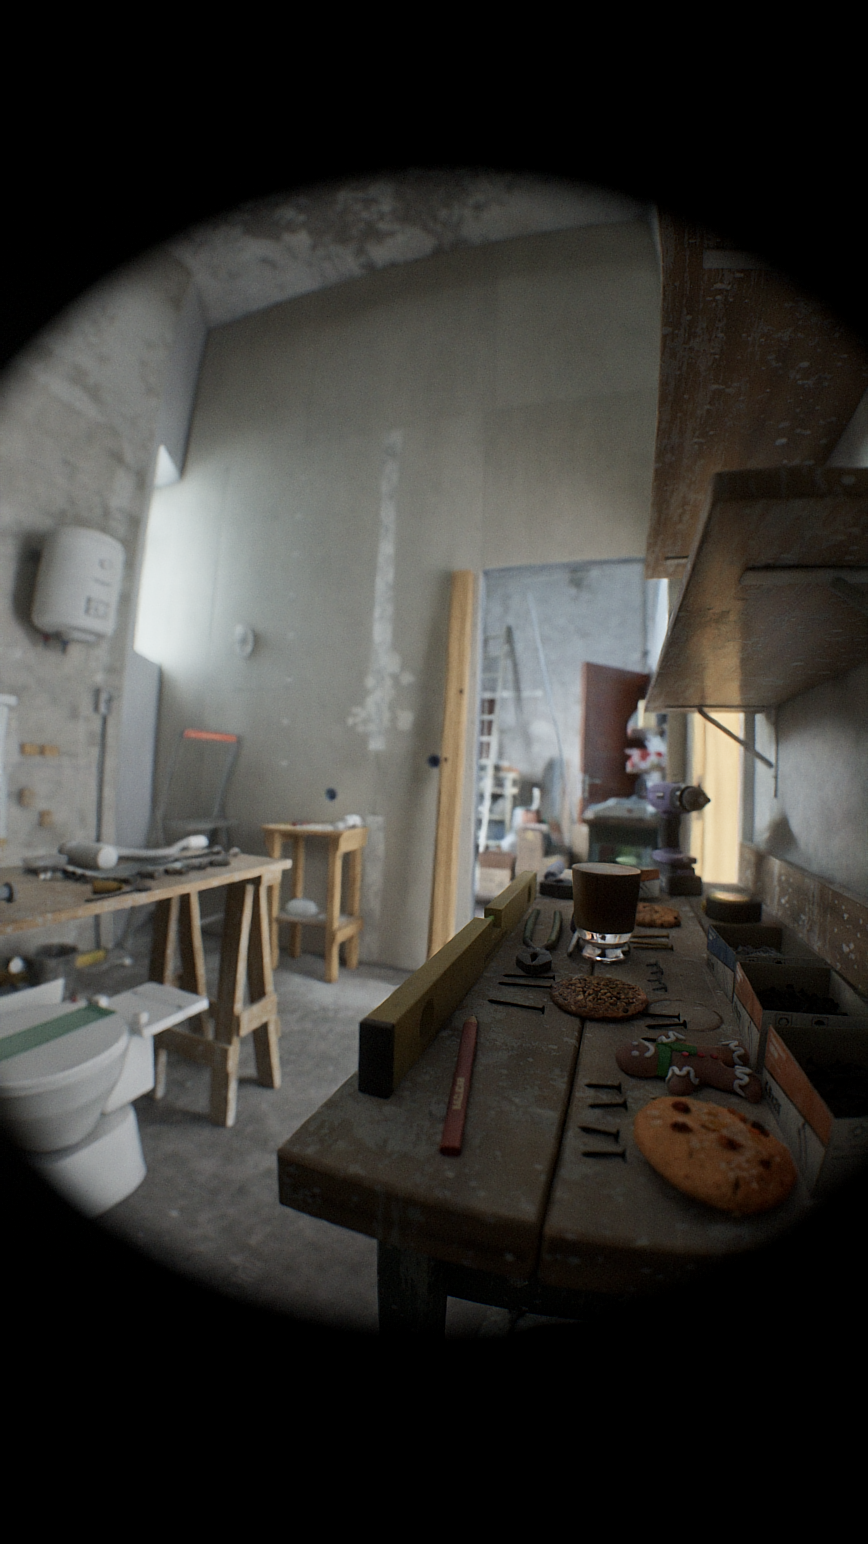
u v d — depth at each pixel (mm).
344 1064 1722
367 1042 322
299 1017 2055
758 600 394
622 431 2416
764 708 931
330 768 2830
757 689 769
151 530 3397
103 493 2498
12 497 2036
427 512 2725
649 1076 342
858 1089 268
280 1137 1312
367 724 2772
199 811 3110
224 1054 1348
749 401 540
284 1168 258
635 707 4875
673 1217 214
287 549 3003
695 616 445
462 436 2685
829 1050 308
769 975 439
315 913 2617
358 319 2957
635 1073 343
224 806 3049
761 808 1017
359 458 2882
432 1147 272
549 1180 249
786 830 850
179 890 1126
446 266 2785
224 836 2998
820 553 301
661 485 741
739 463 664
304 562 2959
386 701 2743
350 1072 1674
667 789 991
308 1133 277
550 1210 226
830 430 565
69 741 2409
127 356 2505
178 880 1174
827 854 663
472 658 2602
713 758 1980
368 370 2905
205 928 3054
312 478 2979
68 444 2267
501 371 2634
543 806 6180
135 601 2790
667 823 1008
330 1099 312
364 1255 937
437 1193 236
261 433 3133
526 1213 223
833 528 268
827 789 674
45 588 2044
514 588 6435
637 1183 241
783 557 313
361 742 2778
